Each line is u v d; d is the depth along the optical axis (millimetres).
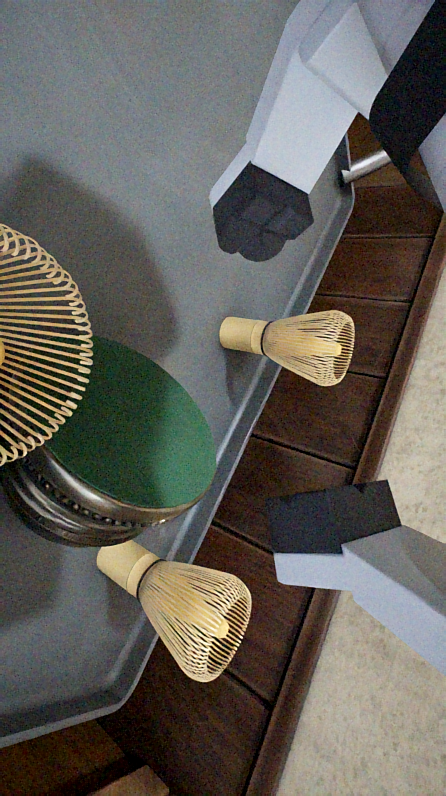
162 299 257
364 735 265
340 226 454
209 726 304
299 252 414
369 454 354
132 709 333
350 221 532
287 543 63
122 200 214
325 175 428
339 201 470
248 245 92
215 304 308
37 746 276
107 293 219
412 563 52
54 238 186
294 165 82
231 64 263
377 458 349
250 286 346
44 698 243
